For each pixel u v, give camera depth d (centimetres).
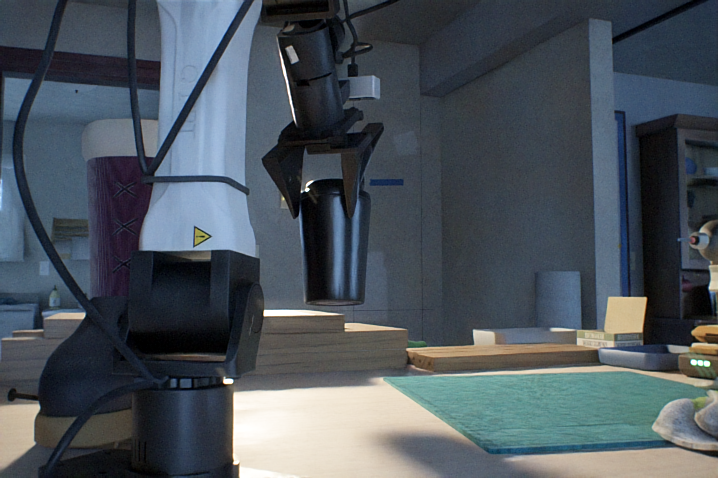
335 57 78.9
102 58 342.0
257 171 368.2
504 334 132.2
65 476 44.3
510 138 340.1
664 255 438.4
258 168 368.5
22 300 574.6
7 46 326.9
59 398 54.1
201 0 46.5
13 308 519.6
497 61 344.2
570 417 67.0
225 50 46.4
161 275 45.0
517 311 331.5
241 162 48.9
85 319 66.1
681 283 427.0
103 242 67.9
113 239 67.7
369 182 390.5
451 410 71.2
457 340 384.6
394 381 93.1
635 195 456.8
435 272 401.5
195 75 45.9
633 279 451.9
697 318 426.8
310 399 81.0
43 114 562.4
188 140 45.4
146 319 44.2
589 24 287.5
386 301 389.6
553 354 115.1
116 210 67.8
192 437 41.5
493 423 64.3
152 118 579.3
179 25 46.5
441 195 405.7
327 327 106.2
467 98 379.9
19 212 578.0
